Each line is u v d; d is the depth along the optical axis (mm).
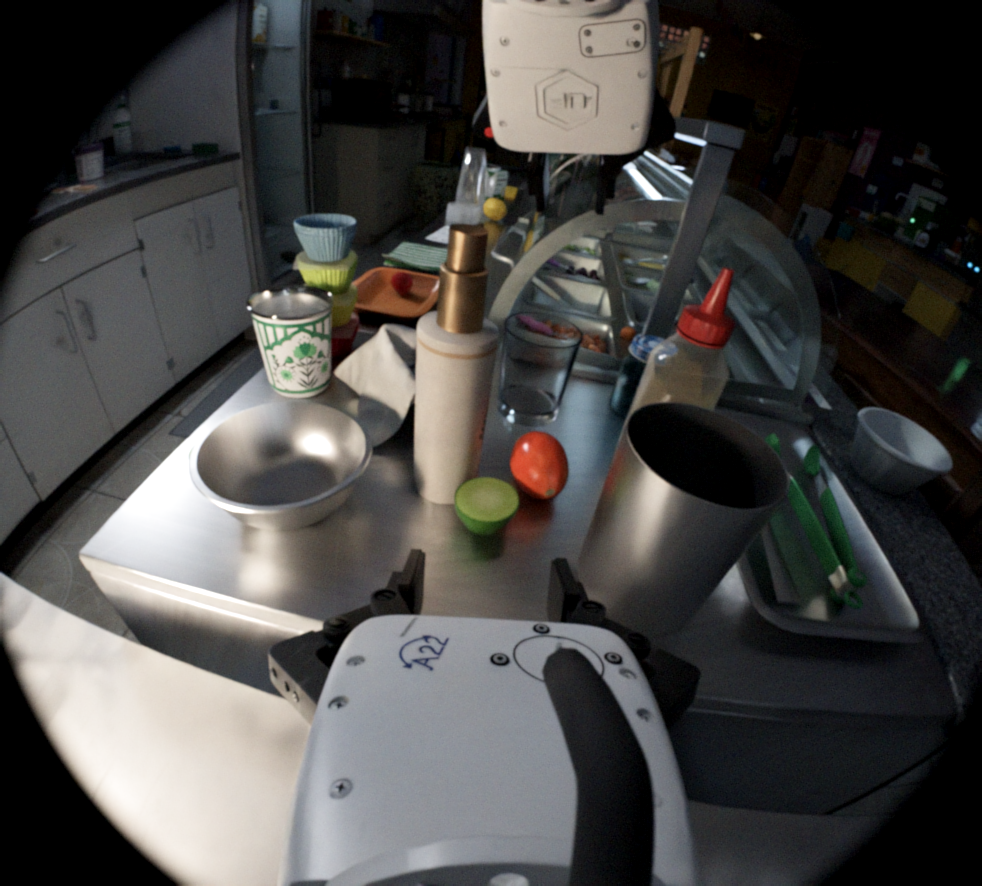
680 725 316
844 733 305
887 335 1210
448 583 326
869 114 4655
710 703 290
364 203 3502
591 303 901
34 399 1134
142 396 1586
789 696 291
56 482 1265
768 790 393
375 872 66
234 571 306
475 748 102
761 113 7062
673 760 107
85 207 1145
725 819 285
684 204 468
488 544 358
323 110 3164
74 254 1159
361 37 3171
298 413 384
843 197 5237
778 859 264
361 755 99
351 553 333
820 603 355
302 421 388
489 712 114
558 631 159
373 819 83
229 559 312
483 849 67
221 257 1859
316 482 380
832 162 5163
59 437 1252
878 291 3800
